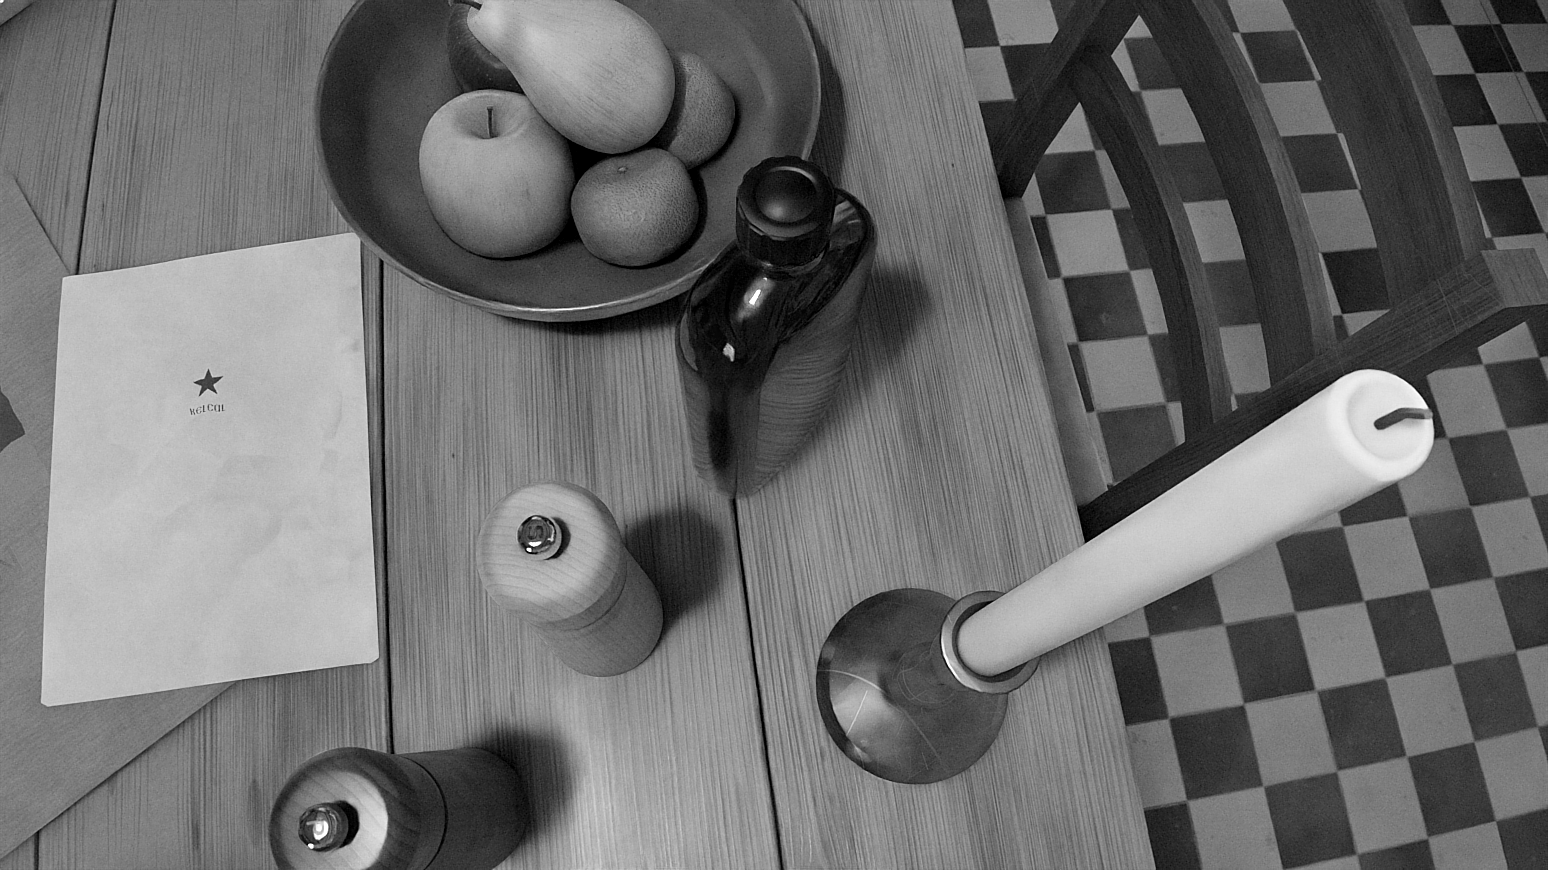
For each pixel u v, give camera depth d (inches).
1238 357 54.59
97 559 18.87
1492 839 46.78
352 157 19.85
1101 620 8.99
